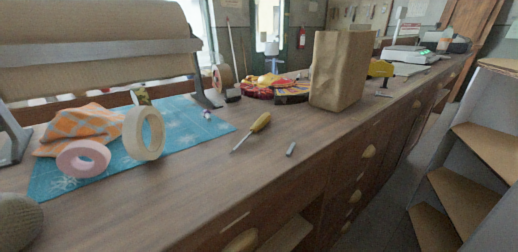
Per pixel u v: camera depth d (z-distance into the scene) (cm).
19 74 37.5
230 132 51.1
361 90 71.6
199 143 46.3
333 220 85.0
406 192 151.5
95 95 200.8
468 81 316.7
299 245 88.5
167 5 51.1
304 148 44.1
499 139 92.5
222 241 36.4
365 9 389.6
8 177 36.0
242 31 330.6
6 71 36.4
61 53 38.8
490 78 98.8
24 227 22.9
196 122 56.3
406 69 118.4
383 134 89.3
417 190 127.1
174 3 52.7
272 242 69.8
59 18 38.3
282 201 46.7
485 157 79.8
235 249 37.8
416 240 117.3
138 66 49.8
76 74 42.8
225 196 31.6
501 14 270.9
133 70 49.4
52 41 38.8
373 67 86.0
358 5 396.5
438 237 117.4
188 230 26.3
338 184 71.3
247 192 32.4
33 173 36.7
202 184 34.1
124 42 44.7
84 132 42.7
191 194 32.0
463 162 116.5
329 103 62.7
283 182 37.8
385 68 84.0
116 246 24.4
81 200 31.0
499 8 263.0
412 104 108.8
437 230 121.5
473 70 308.5
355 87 65.5
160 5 50.0
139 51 47.1
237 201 30.7
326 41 56.1
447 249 111.0
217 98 76.1
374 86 90.2
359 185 93.9
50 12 37.5
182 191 32.6
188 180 35.0
